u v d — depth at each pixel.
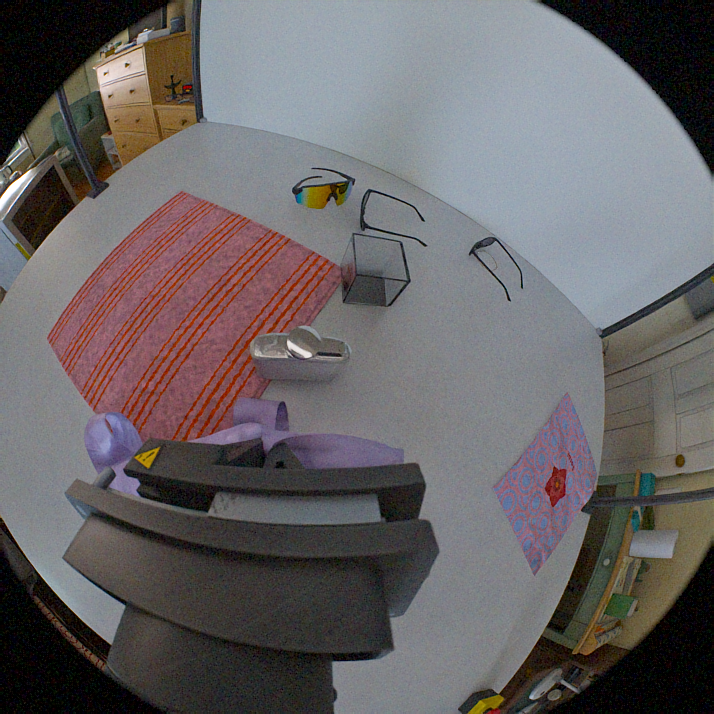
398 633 0.231
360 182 0.511
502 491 0.343
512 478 0.354
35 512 0.131
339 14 0.185
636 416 0.896
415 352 0.388
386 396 0.353
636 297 0.416
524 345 0.459
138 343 0.286
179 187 0.399
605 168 0.253
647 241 0.291
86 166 0.259
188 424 0.274
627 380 1.076
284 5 0.157
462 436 0.360
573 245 0.454
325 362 0.255
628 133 0.150
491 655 0.218
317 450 0.116
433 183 0.532
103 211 0.336
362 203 0.445
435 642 0.229
